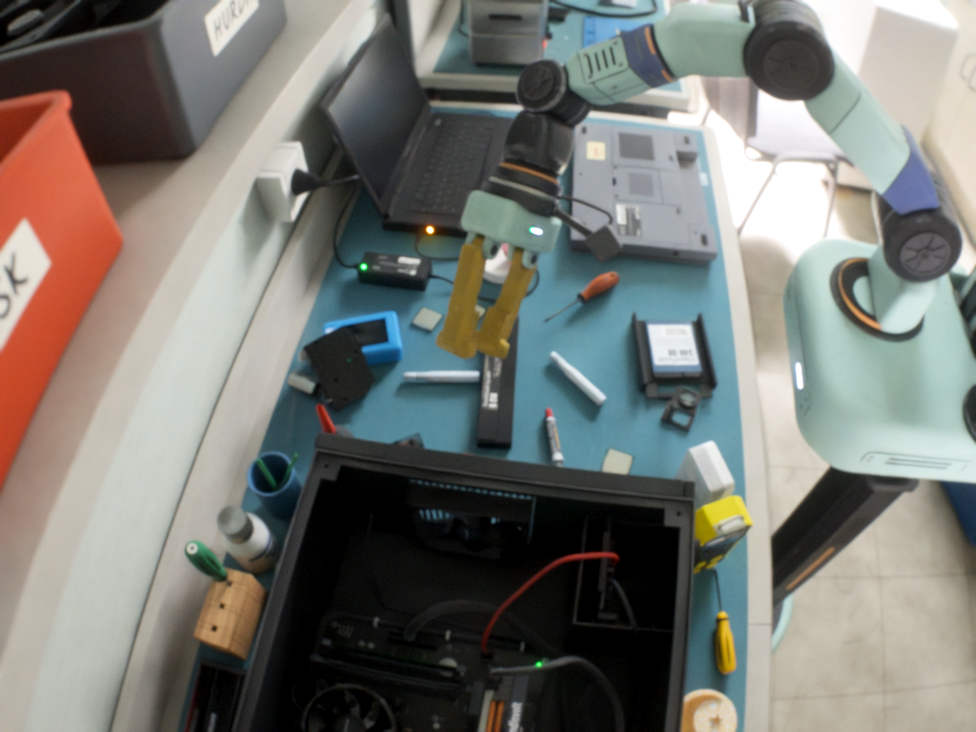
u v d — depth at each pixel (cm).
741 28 43.1
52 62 23.8
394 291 101.4
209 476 75.4
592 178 112.7
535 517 67.2
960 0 213.4
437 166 116.4
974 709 122.3
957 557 151.0
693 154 118.4
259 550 70.1
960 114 228.7
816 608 147.8
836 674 136.1
